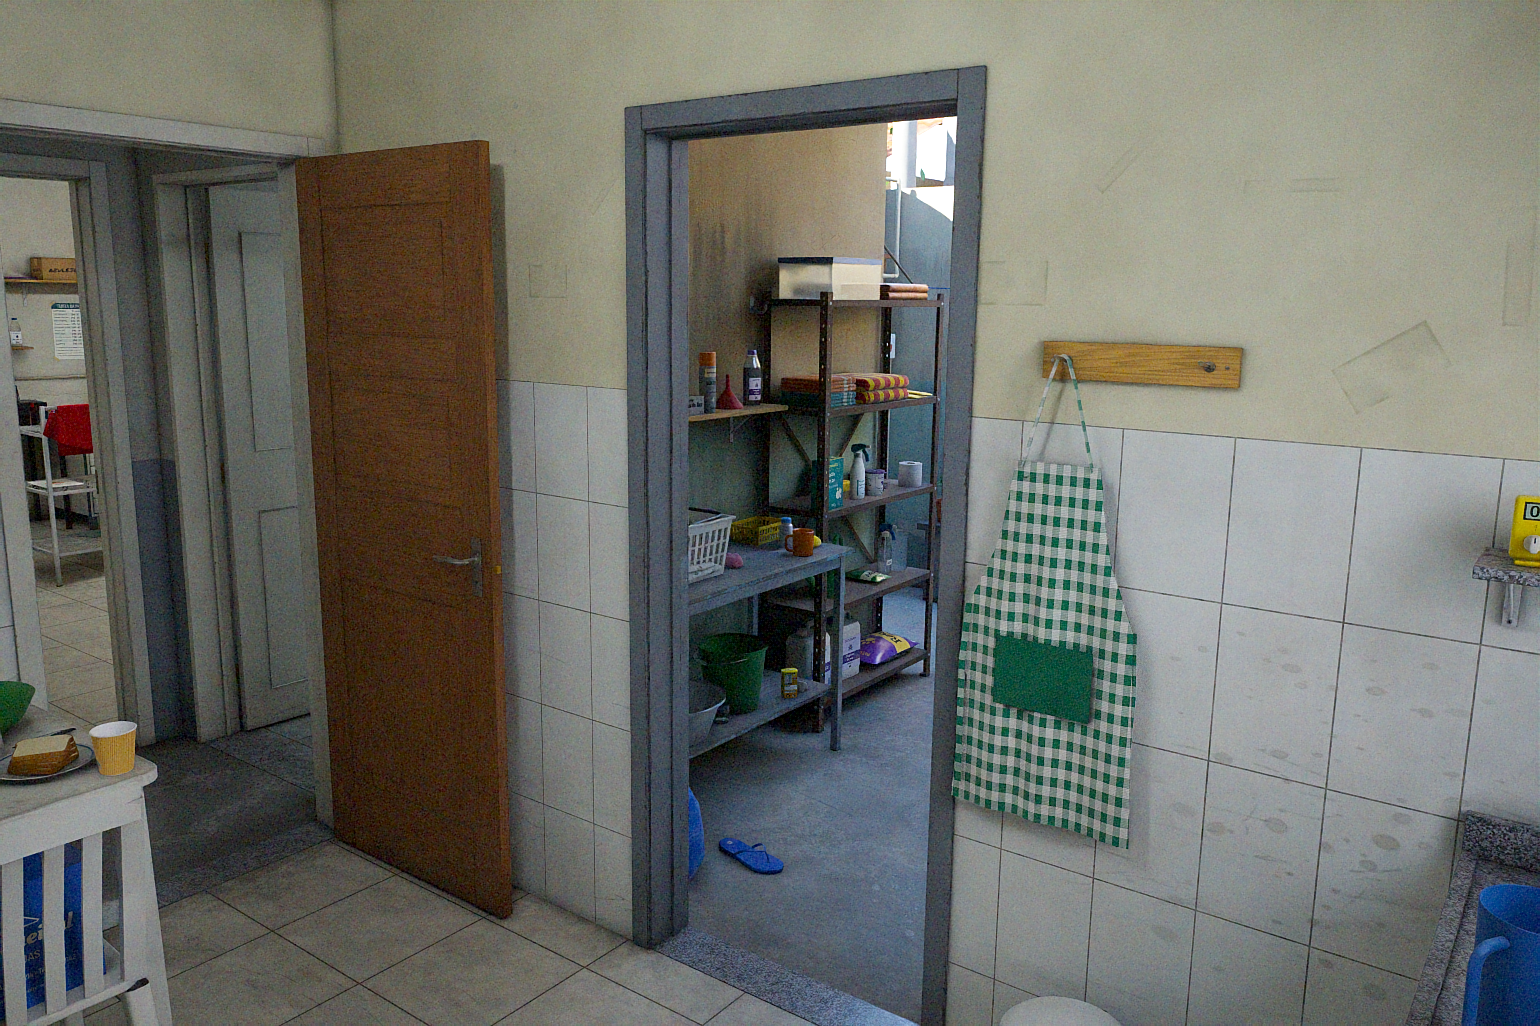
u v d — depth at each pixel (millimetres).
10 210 8343
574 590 3093
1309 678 2004
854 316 5093
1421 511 1866
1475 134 1754
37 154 3918
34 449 8592
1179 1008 2230
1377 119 1828
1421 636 1891
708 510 3924
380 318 3191
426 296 3060
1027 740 2294
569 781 3211
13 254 8391
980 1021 2507
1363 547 1925
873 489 4893
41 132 2845
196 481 4336
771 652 4878
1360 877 1999
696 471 4340
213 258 4245
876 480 4885
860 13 2348
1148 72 2027
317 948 3089
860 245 5065
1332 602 1965
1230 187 1972
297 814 3875
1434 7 1763
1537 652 1797
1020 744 2312
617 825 3118
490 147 3053
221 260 4268
